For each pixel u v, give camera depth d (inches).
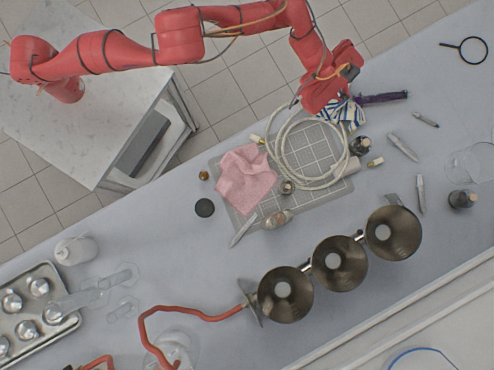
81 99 61.84
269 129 61.33
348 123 61.37
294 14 48.95
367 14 98.42
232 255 60.20
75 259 53.96
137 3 98.64
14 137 61.50
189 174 60.93
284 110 61.50
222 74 97.57
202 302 59.80
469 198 56.24
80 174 61.16
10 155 96.45
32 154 96.46
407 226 51.99
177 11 41.38
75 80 58.34
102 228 60.46
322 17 98.38
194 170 60.97
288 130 60.84
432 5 98.53
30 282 59.38
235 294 59.86
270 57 97.80
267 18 43.86
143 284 59.96
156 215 60.57
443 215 60.52
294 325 59.58
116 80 62.01
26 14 98.51
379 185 60.80
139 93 61.89
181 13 41.36
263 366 59.24
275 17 50.03
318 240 60.32
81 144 61.43
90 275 60.05
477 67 61.86
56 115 61.70
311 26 51.15
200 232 60.41
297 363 48.54
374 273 60.02
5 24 98.36
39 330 59.54
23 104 61.81
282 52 97.87
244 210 60.44
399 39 98.04
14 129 61.58
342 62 54.72
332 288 50.72
